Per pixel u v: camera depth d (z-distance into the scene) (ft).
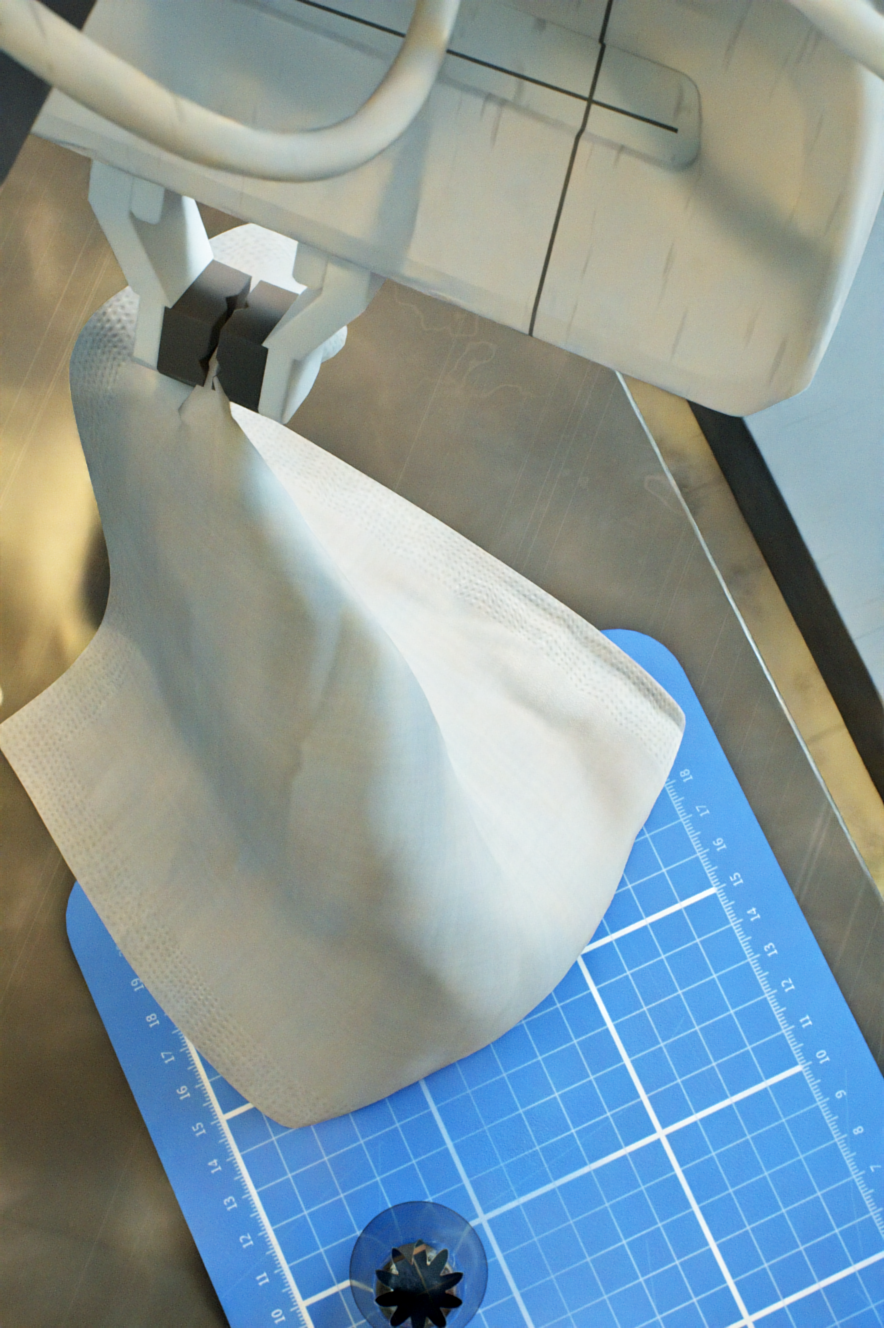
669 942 1.756
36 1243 1.709
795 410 4.165
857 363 4.187
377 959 1.583
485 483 1.845
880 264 4.230
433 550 1.824
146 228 1.183
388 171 1.056
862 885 1.777
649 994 1.747
